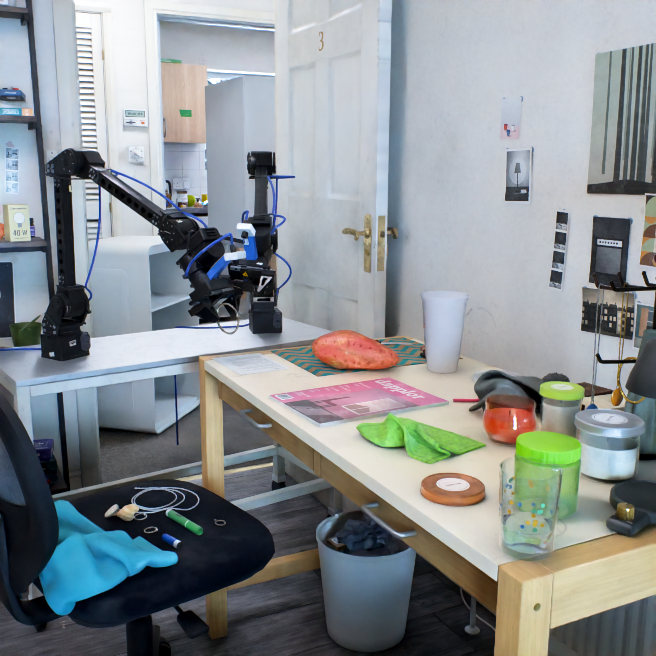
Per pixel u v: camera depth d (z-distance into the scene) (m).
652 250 1.597
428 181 2.296
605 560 0.934
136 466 3.228
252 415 1.716
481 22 2.020
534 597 0.889
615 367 1.716
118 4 4.029
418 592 2.275
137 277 3.422
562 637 1.741
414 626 2.105
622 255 1.668
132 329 3.477
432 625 2.111
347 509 2.674
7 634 2.059
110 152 4.135
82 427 2.799
